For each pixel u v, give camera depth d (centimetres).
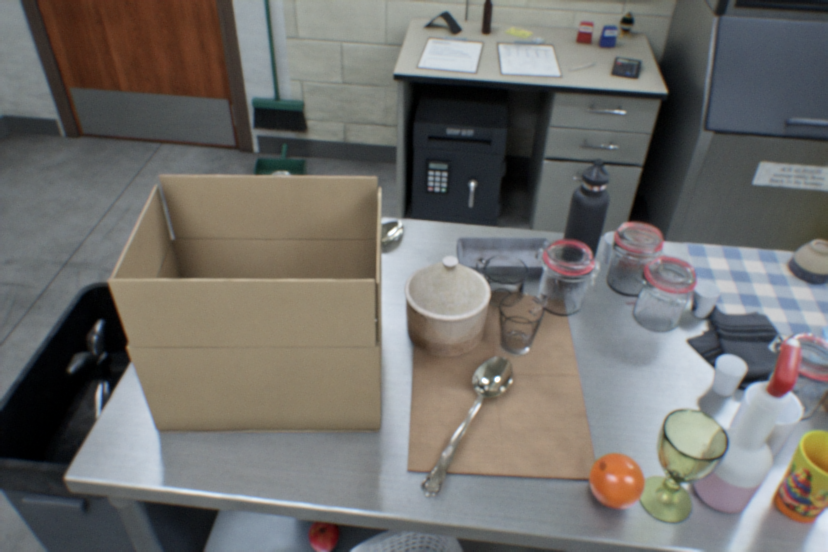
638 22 292.4
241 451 108.7
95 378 145.7
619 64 262.5
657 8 288.0
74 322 160.0
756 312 135.6
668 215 264.9
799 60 228.2
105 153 350.2
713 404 118.5
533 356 125.5
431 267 123.0
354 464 107.4
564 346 127.7
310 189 111.9
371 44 311.8
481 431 112.4
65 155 347.7
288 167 339.8
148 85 338.1
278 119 332.6
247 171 340.6
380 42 310.7
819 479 94.6
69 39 327.3
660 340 130.1
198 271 122.3
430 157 288.4
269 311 94.2
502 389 117.7
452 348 123.6
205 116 345.4
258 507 103.2
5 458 138.3
